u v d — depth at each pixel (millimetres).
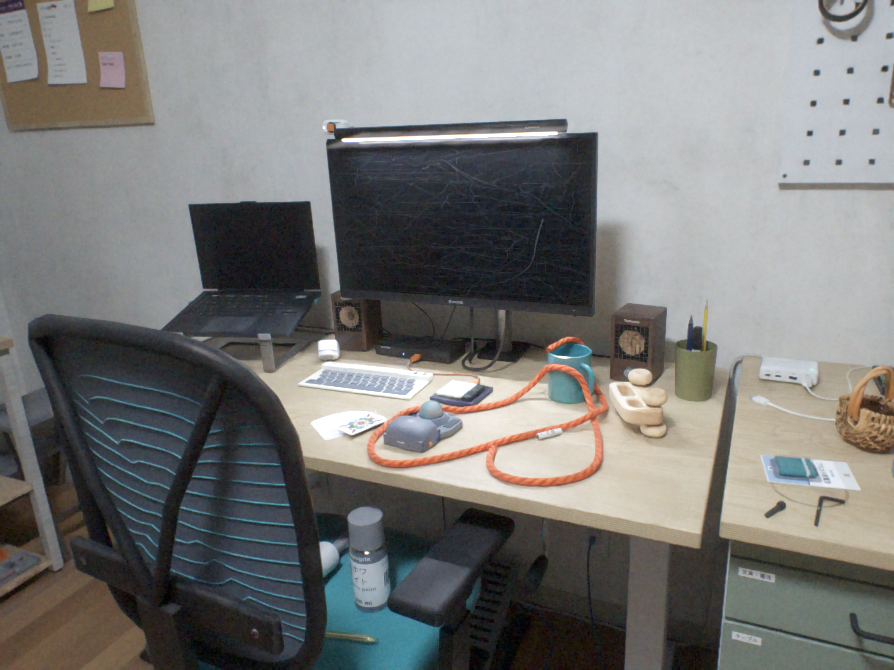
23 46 1938
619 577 1647
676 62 1267
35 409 2085
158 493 852
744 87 1233
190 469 746
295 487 741
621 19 1284
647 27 1270
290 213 1533
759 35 1200
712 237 1331
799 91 1183
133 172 1918
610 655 1595
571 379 1204
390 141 1286
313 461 1072
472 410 1199
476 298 1310
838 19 1091
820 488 882
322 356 1471
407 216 1318
